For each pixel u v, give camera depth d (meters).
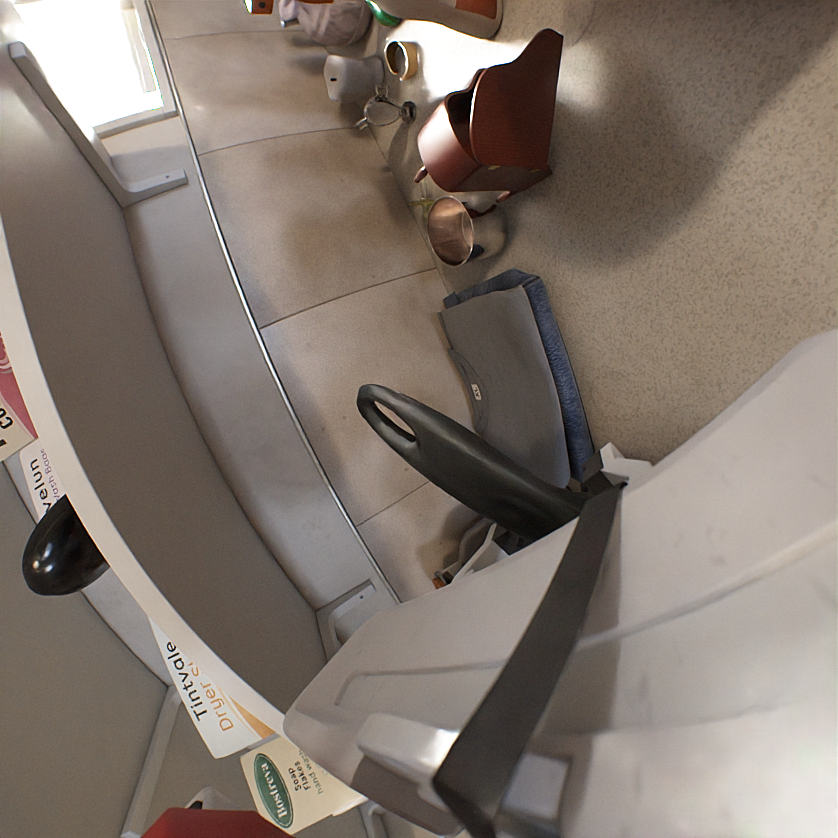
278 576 0.340
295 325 0.365
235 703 0.181
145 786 0.150
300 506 0.388
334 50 0.321
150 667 0.285
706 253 0.150
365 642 0.109
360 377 0.406
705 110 0.097
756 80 0.067
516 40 0.155
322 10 0.204
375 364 0.414
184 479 0.222
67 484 0.096
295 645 0.248
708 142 0.108
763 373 0.146
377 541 0.427
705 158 0.115
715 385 0.186
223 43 0.255
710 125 0.101
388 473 0.430
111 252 0.201
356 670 0.092
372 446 0.418
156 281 0.289
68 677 0.165
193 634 0.124
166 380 0.273
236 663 0.141
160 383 0.252
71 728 0.134
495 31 0.158
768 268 0.116
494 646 0.054
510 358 0.334
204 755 0.254
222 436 0.342
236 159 0.305
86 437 0.111
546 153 0.193
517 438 0.388
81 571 0.122
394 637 0.094
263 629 0.209
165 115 0.248
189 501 0.212
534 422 0.346
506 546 0.122
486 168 0.186
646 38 0.094
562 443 0.317
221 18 0.242
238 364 0.346
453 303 0.424
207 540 0.209
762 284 0.124
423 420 0.129
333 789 0.224
